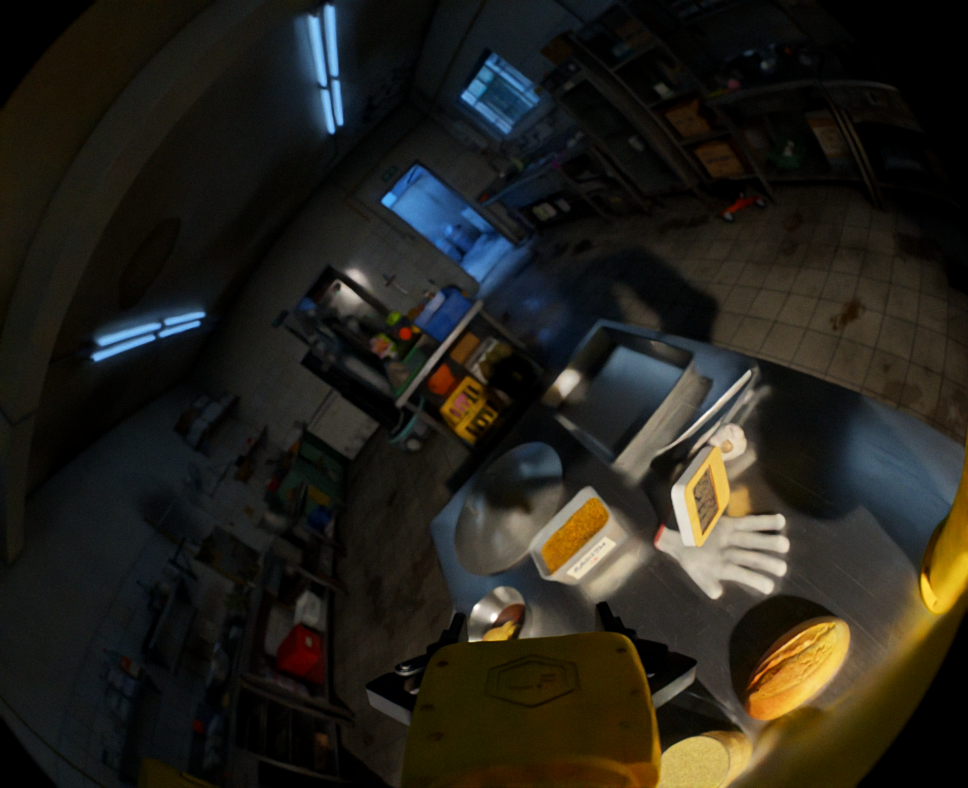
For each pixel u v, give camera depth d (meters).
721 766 0.193
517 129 4.172
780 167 1.530
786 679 0.238
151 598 2.130
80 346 1.894
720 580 0.453
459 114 4.621
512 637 0.668
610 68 1.907
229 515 3.929
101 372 2.448
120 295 2.126
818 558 0.338
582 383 1.033
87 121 0.727
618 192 3.162
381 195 5.425
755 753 0.234
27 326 0.978
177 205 2.117
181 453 4.068
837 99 0.647
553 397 1.063
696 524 0.457
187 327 3.936
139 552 2.514
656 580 0.544
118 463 3.042
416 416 3.974
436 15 2.670
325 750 1.798
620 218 3.546
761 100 1.138
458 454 3.352
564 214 4.482
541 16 2.082
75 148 0.780
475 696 0.136
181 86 0.941
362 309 8.723
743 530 0.457
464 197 5.709
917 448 0.247
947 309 0.503
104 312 2.018
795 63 0.789
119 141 0.894
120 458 3.115
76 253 1.071
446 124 5.124
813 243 1.378
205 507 3.710
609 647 0.159
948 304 0.494
